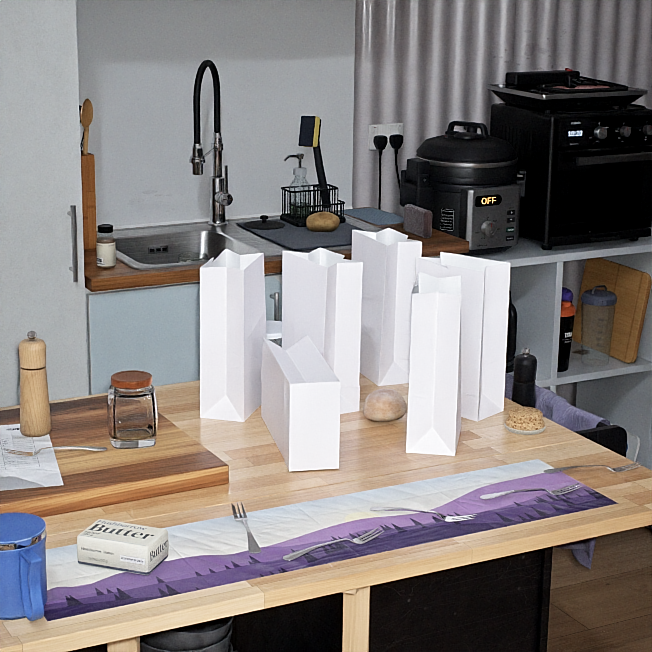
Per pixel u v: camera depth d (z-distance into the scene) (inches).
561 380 167.82
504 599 95.67
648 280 170.67
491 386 96.90
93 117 149.95
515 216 160.67
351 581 72.94
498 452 90.03
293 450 85.95
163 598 70.01
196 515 79.90
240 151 158.45
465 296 94.26
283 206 162.46
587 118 161.60
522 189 163.48
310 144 155.95
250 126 158.28
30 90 126.78
